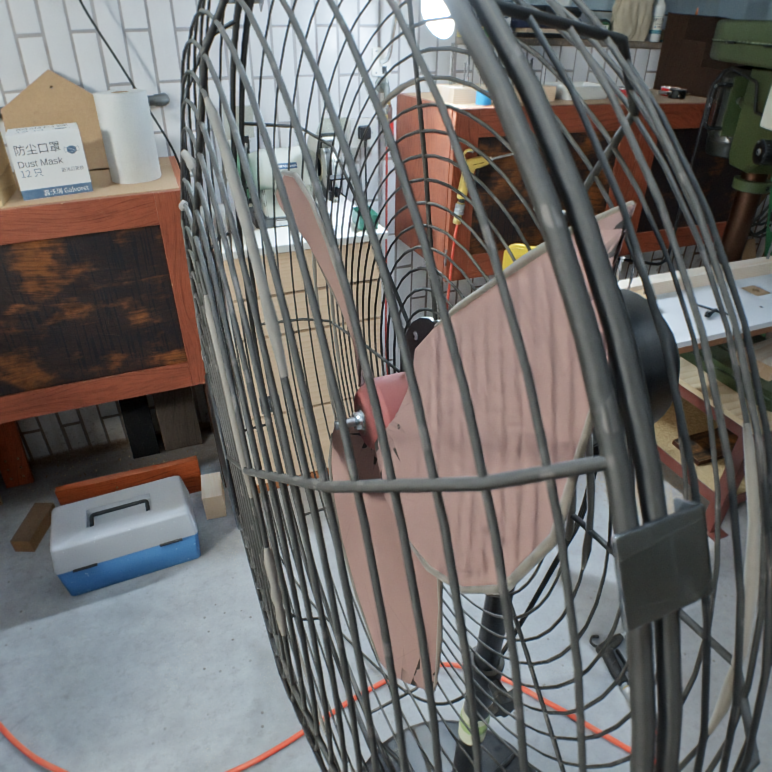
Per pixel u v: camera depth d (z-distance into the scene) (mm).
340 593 1525
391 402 422
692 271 1576
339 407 161
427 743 1170
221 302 249
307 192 440
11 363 1360
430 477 140
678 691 131
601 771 1147
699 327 143
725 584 1542
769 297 1528
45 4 1338
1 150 1253
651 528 121
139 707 1253
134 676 1315
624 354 126
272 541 238
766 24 1321
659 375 455
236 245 212
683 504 130
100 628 1420
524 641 394
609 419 123
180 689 1292
